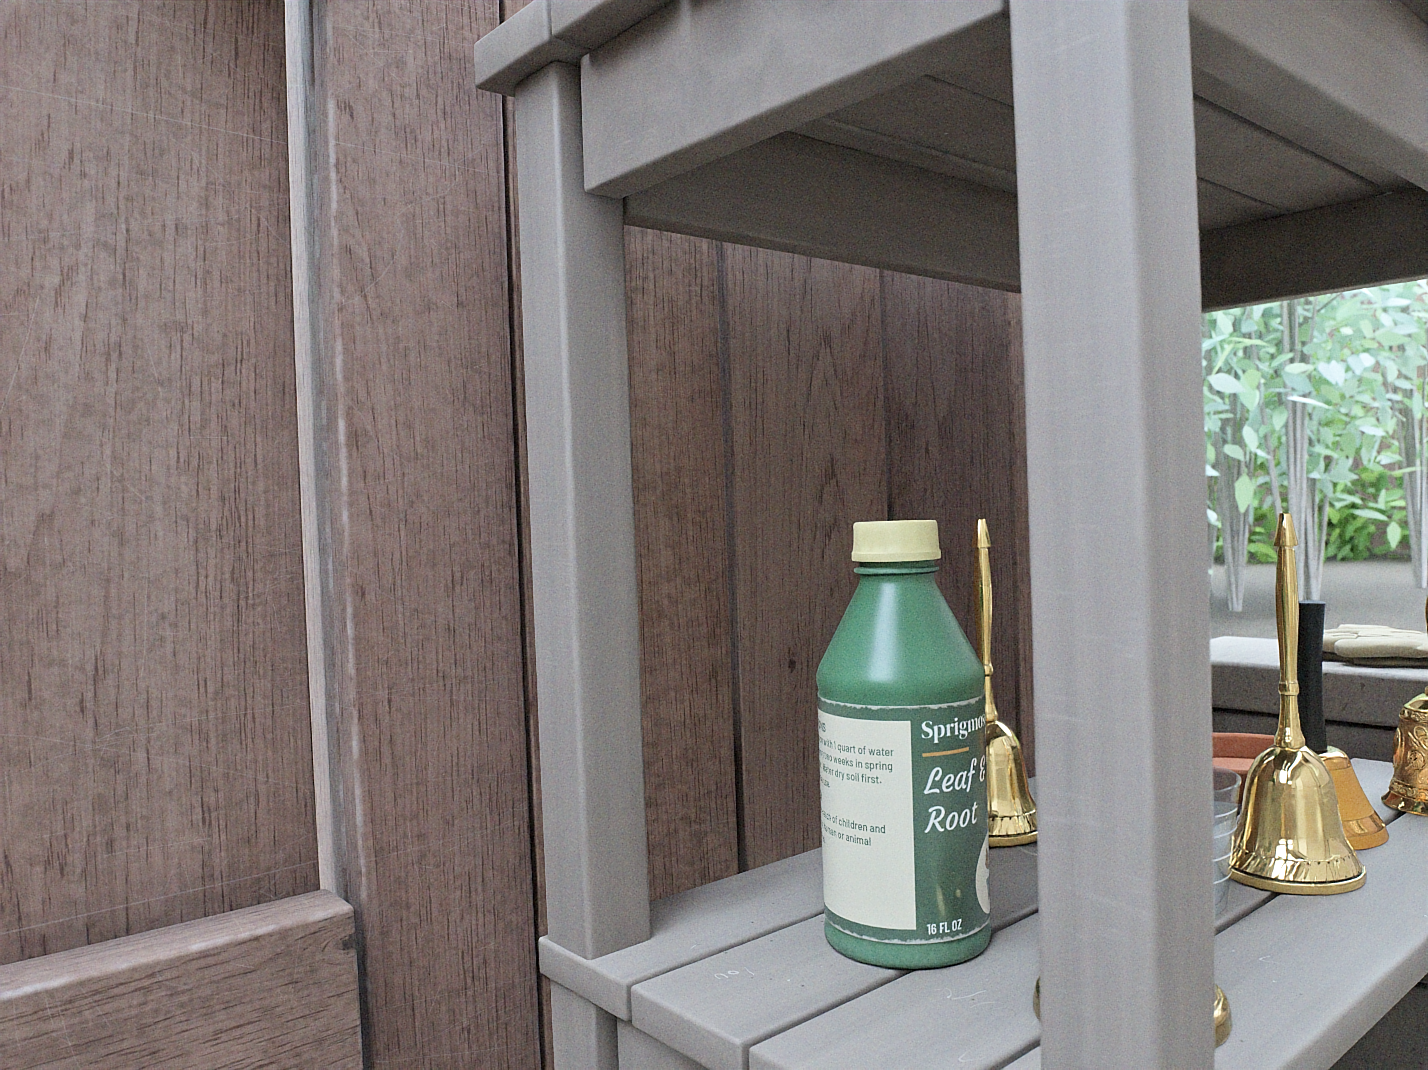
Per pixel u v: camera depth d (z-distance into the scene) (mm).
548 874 505
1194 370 292
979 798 470
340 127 488
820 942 494
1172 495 284
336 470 492
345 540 490
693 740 620
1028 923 505
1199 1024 294
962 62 493
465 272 528
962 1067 377
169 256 460
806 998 437
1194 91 535
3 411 420
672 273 613
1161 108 283
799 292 677
